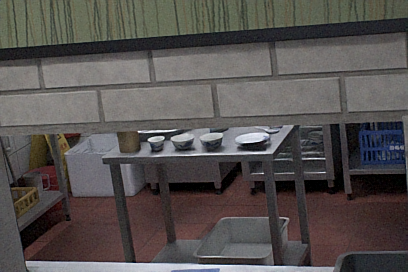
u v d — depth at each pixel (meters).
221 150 3.764
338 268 2.135
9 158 6.253
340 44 1.511
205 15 1.562
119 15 1.616
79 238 5.320
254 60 1.571
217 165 5.667
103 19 1.629
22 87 1.745
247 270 2.547
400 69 1.493
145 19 1.602
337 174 5.498
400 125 5.545
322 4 1.488
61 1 1.646
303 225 4.272
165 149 3.893
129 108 1.681
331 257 4.579
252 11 1.531
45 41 1.683
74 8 1.642
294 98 1.568
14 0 1.678
